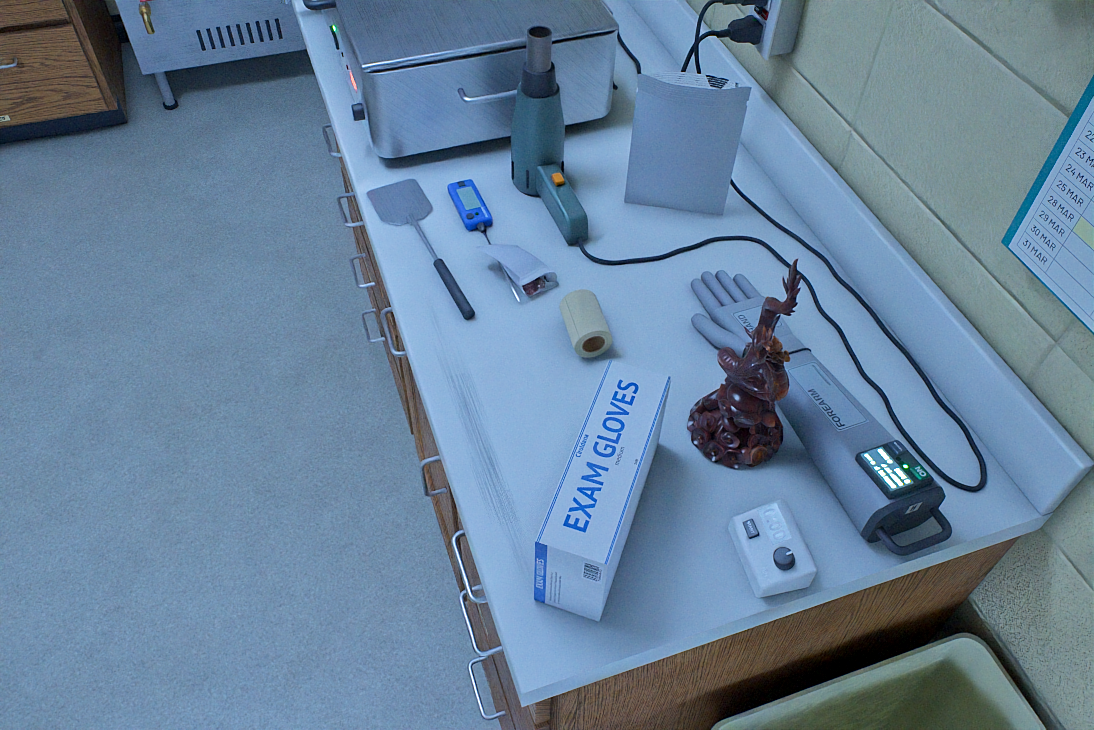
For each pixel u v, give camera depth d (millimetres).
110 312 2349
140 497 1989
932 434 1079
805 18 1235
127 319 2334
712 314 1179
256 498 1993
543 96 1233
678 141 1231
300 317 2350
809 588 945
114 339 2288
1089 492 958
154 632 1789
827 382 1059
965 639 1166
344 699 1710
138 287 2410
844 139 1217
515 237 1293
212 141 2834
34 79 2597
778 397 959
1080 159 830
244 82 3050
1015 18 900
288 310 2366
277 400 2171
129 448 2073
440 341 1161
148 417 2131
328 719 1685
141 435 2097
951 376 1094
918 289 1113
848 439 994
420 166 1396
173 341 2288
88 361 2239
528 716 1110
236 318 2344
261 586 1857
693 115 1196
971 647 1177
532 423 1078
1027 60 898
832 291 1234
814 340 1174
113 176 2711
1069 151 840
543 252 1274
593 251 1277
